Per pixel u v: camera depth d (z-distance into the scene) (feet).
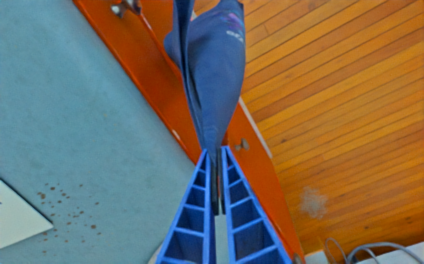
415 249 4.533
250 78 3.336
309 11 2.934
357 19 2.981
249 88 3.406
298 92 3.440
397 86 3.407
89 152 0.668
